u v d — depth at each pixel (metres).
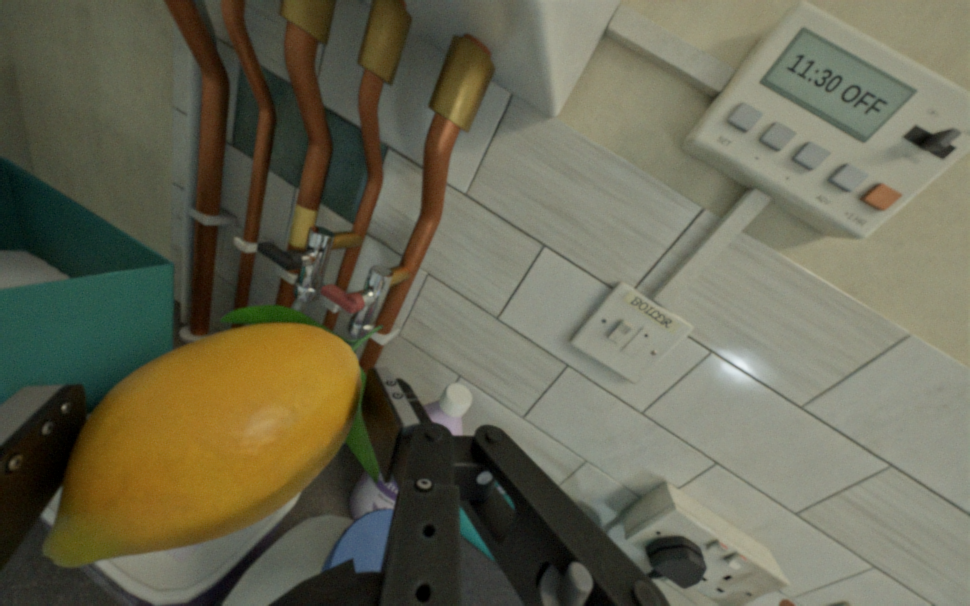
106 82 0.376
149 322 0.261
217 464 0.064
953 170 0.201
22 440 0.051
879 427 0.258
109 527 0.058
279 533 0.313
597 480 0.363
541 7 0.118
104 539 0.058
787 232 0.237
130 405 0.063
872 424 0.259
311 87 0.236
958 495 0.259
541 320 0.312
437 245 0.317
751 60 0.191
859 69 0.177
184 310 0.436
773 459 0.294
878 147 0.187
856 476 0.278
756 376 0.272
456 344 0.353
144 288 0.242
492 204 0.286
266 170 0.314
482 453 0.081
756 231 0.242
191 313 0.415
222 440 0.065
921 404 0.244
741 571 0.305
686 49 0.209
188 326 0.439
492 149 0.270
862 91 0.180
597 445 0.346
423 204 0.258
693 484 0.328
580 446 0.353
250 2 0.285
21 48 0.396
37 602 0.217
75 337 0.219
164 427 0.062
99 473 0.058
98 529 0.057
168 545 0.065
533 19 0.125
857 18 0.190
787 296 0.245
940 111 0.175
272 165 0.340
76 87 0.393
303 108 0.247
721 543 0.297
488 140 0.268
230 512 0.068
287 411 0.075
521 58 0.169
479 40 0.181
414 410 0.095
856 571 0.309
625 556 0.062
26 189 0.260
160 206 0.424
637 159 0.248
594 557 0.059
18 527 0.052
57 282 0.193
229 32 0.232
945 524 0.270
